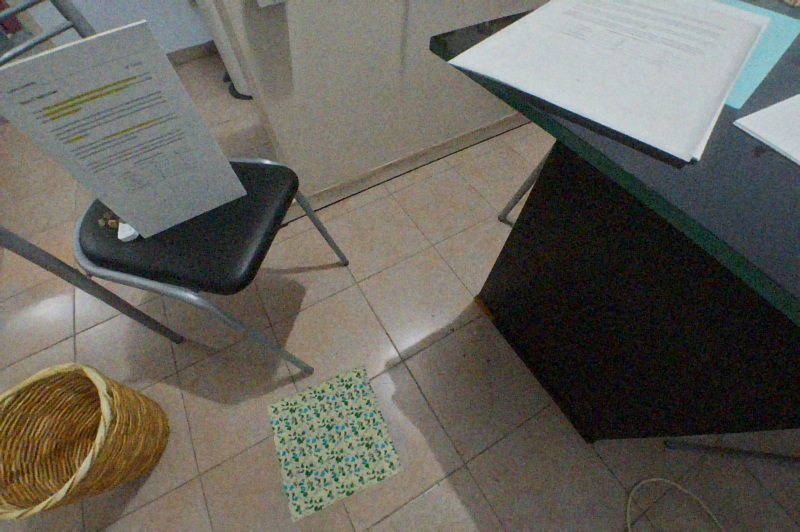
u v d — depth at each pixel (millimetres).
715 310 360
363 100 920
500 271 763
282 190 613
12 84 319
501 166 1284
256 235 555
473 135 1303
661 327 437
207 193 556
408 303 974
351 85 865
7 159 1479
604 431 671
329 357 894
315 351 904
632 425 581
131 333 953
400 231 1124
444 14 833
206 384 864
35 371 896
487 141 1372
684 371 433
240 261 525
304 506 708
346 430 791
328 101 868
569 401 746
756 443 728
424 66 931
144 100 402
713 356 385
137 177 470
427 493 715
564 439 761
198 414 823
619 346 526
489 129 1325
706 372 403
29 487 588
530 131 1401
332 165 1052
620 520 669
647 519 666
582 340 606
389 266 1048
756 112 231
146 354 916
